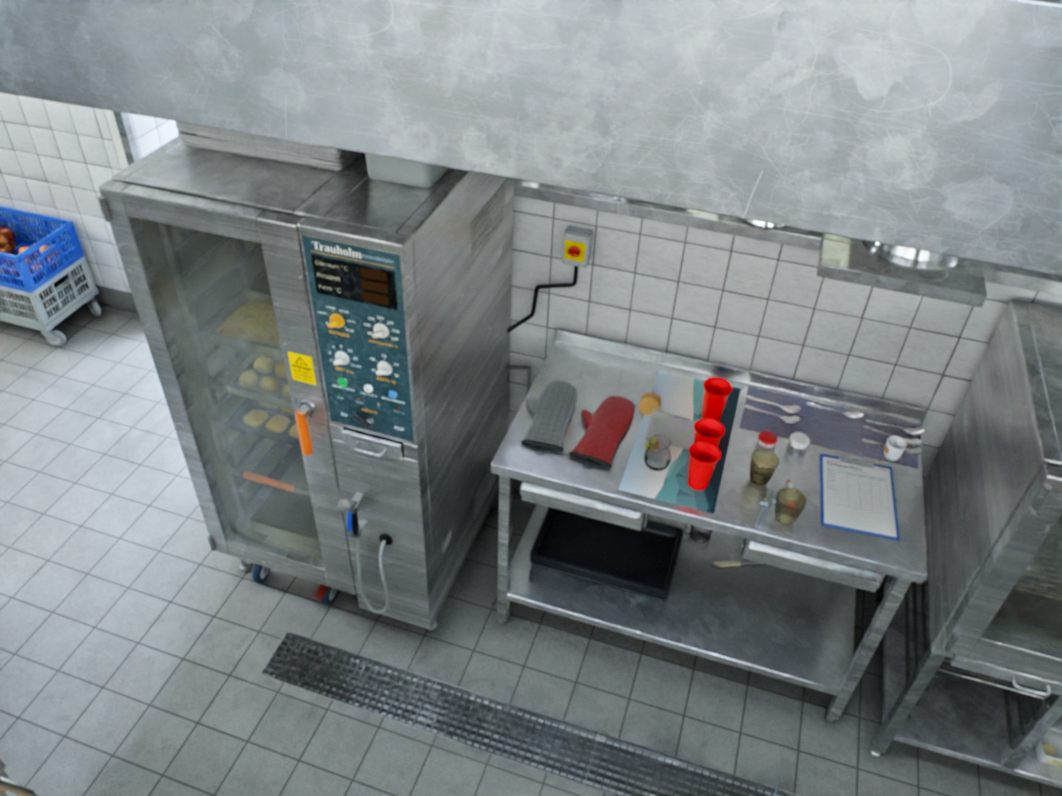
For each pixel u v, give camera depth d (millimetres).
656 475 2651
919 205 1220
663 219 2708
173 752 2826
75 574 3380
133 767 2782
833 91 1164
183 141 2408
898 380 2845
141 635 3172
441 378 2524
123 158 4082
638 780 2815
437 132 1402
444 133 1399
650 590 3062
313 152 2287
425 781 2776
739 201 1306
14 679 3014
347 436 2509
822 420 2872
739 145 1253
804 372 2946
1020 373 2238
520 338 3265
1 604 3259
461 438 2867
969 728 2790
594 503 2630
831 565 2465
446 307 2422
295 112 1466
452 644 3181
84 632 3174
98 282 4706
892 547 2448
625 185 1352
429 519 2731
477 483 3208
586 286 3021
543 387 2972
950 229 1227
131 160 4071
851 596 3148
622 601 3108
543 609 3104
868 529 2494
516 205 2910
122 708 2942
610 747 2898
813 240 2588
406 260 2068
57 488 3737
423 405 2428
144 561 3440
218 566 3432
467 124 1375
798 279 2738
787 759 2863
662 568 3175
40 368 4385
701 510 2542
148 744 2845
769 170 1261
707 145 1268
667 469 2673
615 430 2770
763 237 2635
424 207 2175
